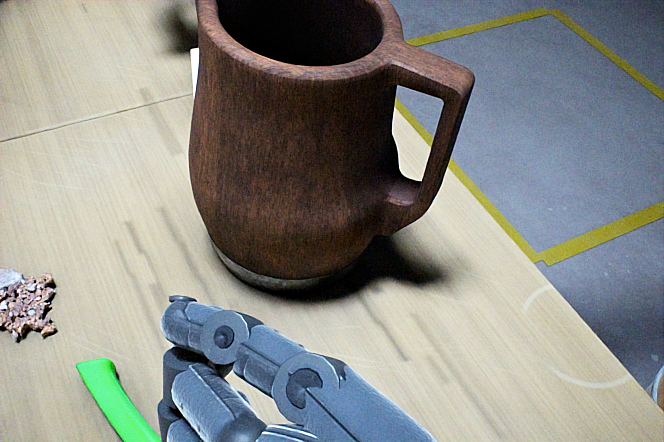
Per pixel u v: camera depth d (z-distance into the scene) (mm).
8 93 566
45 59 601
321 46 422
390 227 413
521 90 2144
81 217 480
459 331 437
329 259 411
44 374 397
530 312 451
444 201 516
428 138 1952
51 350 408
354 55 413
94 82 584
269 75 322
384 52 341
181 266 457
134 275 449
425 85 337
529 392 411
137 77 592
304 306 442
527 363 425
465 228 499
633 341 1529
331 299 448
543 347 433
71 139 534
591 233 1744
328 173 367
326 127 346
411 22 2368
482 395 408
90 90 576
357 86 334
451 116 342
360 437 200
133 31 639
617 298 1609
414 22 2369
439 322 441
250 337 228
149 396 392
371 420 204
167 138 542
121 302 434
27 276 443
